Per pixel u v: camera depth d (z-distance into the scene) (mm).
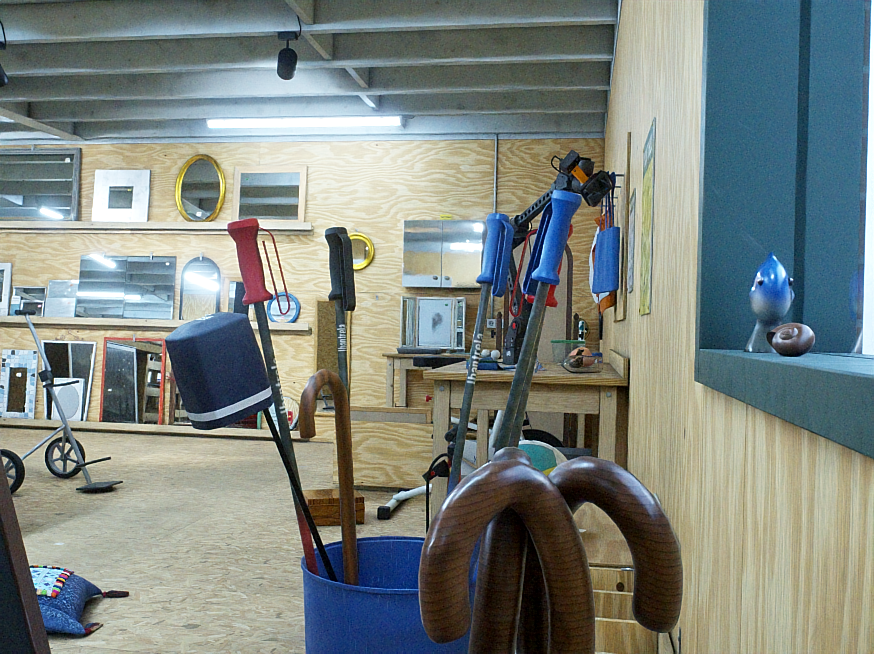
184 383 1207
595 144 6622
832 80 980
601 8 4217
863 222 1017
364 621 1345
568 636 428
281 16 4490
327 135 6944
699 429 1069
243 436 7068
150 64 5246
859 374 428
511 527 441
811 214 984
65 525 3976
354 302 1628
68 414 7297
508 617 433
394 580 1662
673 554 422
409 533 3989
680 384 1281
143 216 7181
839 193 979
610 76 5262
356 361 6933
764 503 690
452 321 6653
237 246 1431
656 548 421
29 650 1185
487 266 1691
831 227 980
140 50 5258
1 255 7464
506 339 3335
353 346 6937
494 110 6079
